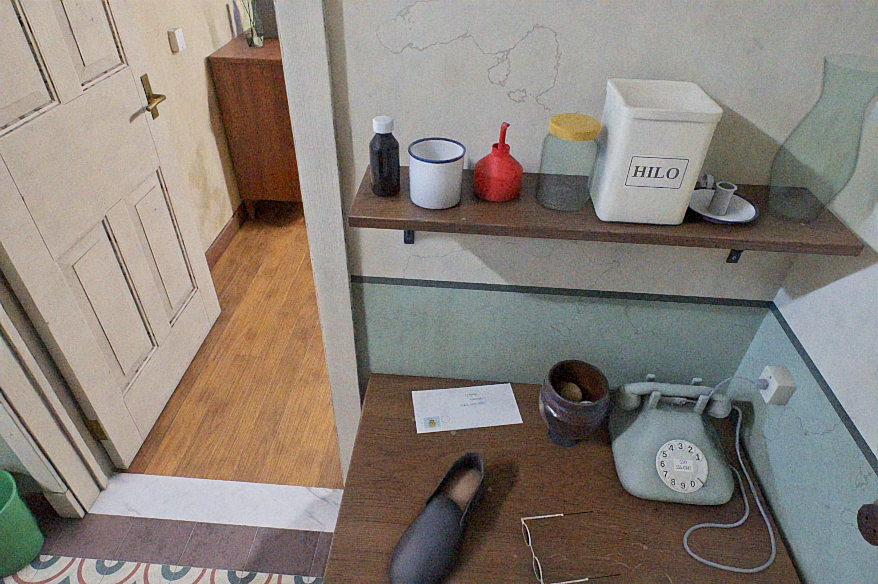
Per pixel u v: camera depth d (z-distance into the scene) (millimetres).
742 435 1140
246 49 2712
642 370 1197
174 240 2103
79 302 1602
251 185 3035
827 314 901
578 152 901
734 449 1095
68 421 1619
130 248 1809
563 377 1088
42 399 1527
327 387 2198
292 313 2550
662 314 1098
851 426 831
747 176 906
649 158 735
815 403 917
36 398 1504
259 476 1873
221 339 2400
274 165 2950
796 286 988
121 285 1789
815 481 905
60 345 1517
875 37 768
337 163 923
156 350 2007
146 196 1890
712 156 889
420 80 846
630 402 1042
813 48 782
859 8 747
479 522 959
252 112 2776
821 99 824
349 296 1101
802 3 748
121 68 1713
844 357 855
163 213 2003
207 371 2249
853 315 841
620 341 1150
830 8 750
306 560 1652
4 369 1391
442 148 837
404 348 1205
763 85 817
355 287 1108
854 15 753
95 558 1641
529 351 1185
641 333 1132
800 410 955
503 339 1169
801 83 812
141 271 1880
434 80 845
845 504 833
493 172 818
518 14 780
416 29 802
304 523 1744
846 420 842
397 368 1246
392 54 825
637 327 1123
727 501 990
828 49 781
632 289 1065
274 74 2651
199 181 2644
